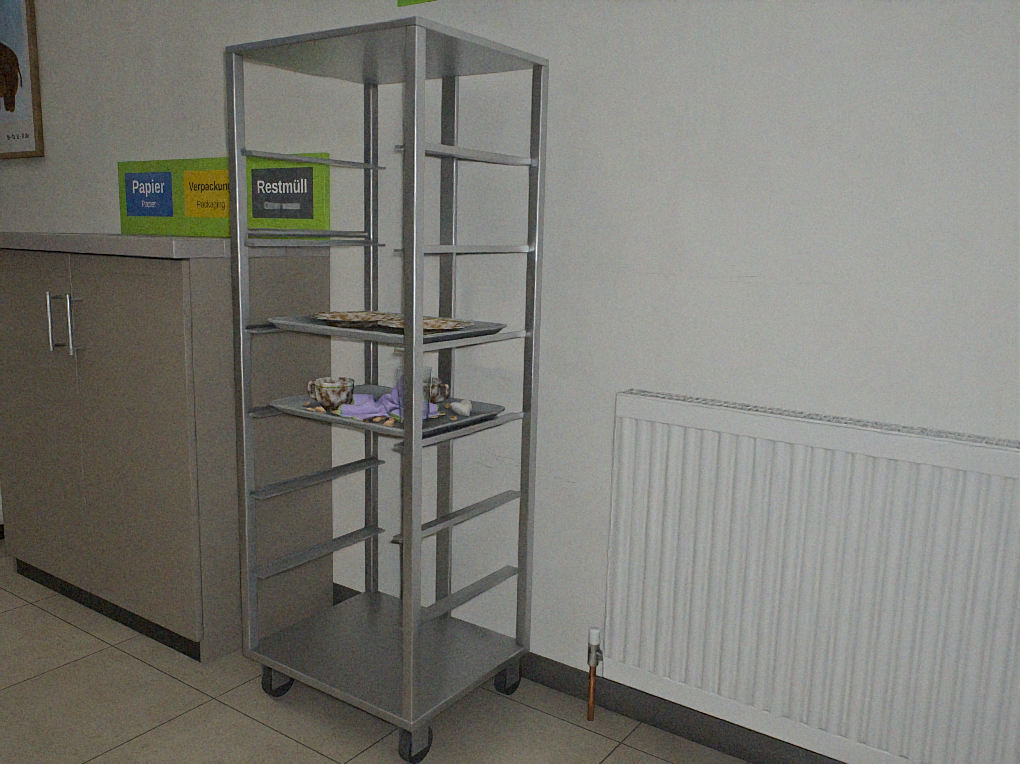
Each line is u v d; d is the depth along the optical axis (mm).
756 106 1552
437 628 1995
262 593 2170
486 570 2057
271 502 2158
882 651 1449
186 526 1988
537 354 1813
